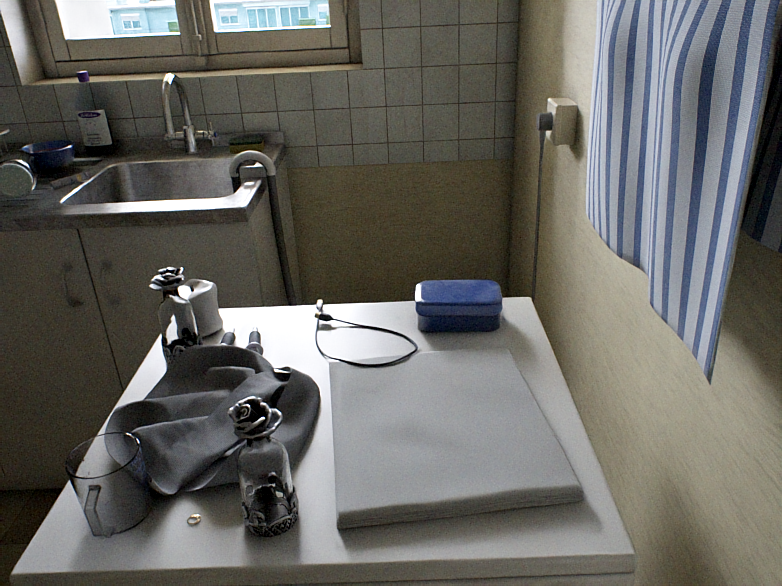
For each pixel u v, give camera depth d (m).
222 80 1.907
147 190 1.896
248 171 1.659
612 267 1.098
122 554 0.632
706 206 0.580
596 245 1.184
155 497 0.700
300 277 2.204
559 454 0.714
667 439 0.891
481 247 2.157
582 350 1.307
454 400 0.811
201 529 0.657
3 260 1.535
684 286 0.635
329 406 0.832
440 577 0.615
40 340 1.635
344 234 2.134
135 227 1.499
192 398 0.828
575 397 1.377
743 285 0.675
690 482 0.822
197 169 1.873
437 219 2.111
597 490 0.681
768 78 0.469
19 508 1.882
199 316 0.984
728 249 0.543
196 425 0.782
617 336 1.086
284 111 1.948
